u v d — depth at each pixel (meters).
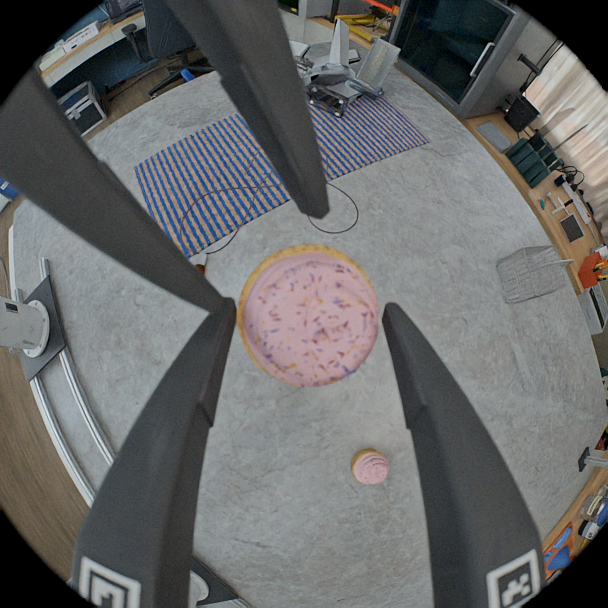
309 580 0.368
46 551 0.740
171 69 1.435
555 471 0.431
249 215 0.492
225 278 0.472
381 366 0.461
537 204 0.788
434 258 0.505
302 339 0.098
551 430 0.453
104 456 0.374
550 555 0.327
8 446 0.920
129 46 1.249
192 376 0.077
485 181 0.560
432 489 0.059
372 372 0.458
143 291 0.458
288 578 0.367
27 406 1.021
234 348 0.452
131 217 0.051
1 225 1.219
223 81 0.055
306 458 0.425
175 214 0.485
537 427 0.453
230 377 0.442
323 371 0.099
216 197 0.496
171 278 0.064
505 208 0.550
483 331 0.485
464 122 0.849
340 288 0.099
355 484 0.419
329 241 0.496
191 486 0.058
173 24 0.822
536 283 0.518
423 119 0.586
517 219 0.548
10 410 0.987
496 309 0.496
